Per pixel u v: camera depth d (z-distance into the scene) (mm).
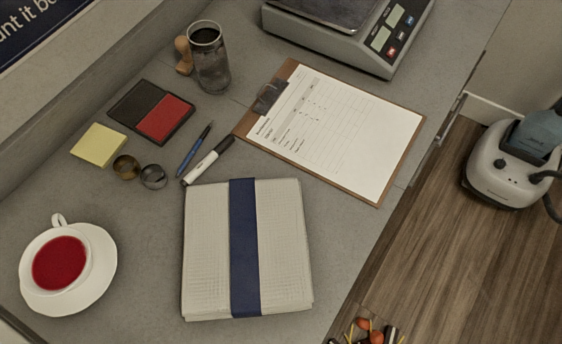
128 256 646
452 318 1451
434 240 1587
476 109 1790
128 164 726
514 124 1550
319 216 672
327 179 700
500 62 1559
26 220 678
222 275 586
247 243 598
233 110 779
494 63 1577
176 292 618
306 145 732
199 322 597
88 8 671
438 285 1506
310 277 581
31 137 681
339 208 678
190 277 586
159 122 751
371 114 762
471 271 1528
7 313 710
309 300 568
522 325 1438
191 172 697
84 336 591
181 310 563
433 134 745
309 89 794
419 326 1440
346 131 745
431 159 1759
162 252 648
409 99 784
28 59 629
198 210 639
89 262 597
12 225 675
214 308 565
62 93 703
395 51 775
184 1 842
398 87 799
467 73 812
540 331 1429
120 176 693
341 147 729
